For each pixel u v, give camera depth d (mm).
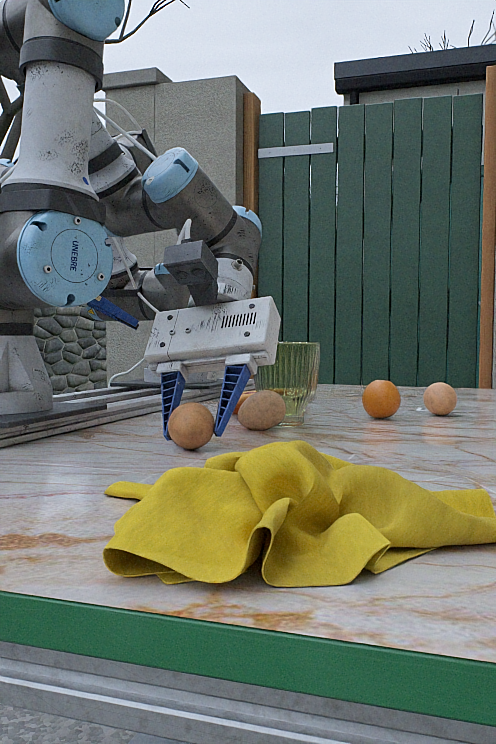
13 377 719
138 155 1068
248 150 2706
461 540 344
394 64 4976
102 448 657
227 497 364
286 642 252
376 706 244
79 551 344
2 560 330
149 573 308
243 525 350
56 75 634
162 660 269
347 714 257
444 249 2526
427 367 2567
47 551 344
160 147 2729
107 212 820
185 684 277
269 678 255
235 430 786
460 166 2495
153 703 286
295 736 264
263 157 2717
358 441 708
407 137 2547
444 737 246
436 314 2547
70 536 370
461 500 388
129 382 1184
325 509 354
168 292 1184
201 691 275
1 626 292
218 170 2659
